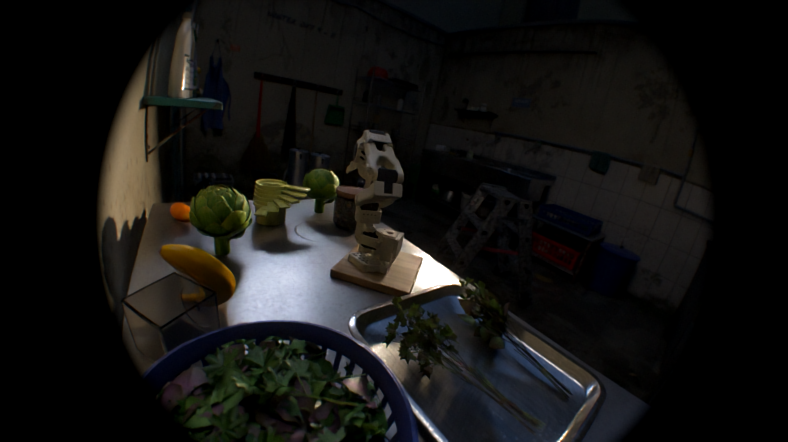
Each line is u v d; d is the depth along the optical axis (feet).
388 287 1.619
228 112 9.010
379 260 1.785
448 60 13.536
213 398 0.585
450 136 13.791
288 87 10.011
